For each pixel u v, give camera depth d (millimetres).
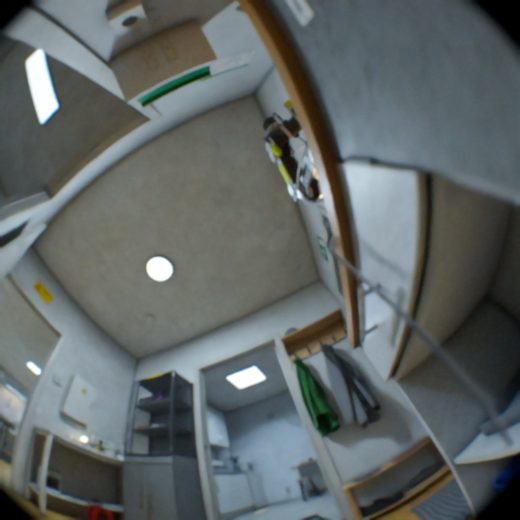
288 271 2489
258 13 136
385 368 380
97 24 135
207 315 2546
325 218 1593
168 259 2074
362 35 83
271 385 3849
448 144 88
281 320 2373
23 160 1077
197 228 1997
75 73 880
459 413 207
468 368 272
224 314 2596
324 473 930
